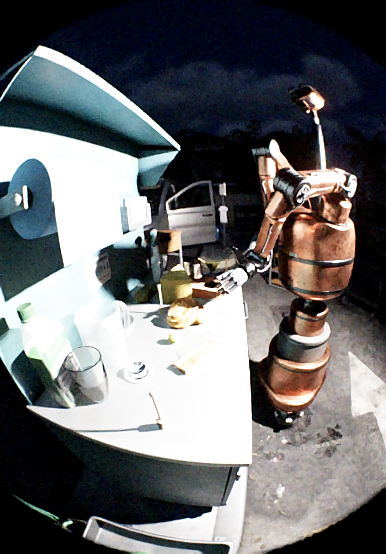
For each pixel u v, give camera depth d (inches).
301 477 27.46
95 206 15.90
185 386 17.60
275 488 26.61
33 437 35.23
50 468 27.75
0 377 53.69
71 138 18.85
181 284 31.06
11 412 40.58
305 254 31.99
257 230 34.82
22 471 22.14
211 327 26.43
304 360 39.46
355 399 43.60
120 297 33.98
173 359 21.19
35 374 14.95
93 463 16.85
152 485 16.64
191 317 26.71
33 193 11.07
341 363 59.39
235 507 21.03
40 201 11.21
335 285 32.13
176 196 165.63
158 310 31.30
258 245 28.12
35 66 5.10
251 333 84.40
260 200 350.92
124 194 34.36
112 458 14.08
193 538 14.12
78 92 11.70
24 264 14.98
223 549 7.58
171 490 16.64
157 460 12.24
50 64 5.78
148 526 16.58
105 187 17.13
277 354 43.67
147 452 11.26
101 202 16.74
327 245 29.73
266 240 26.34
